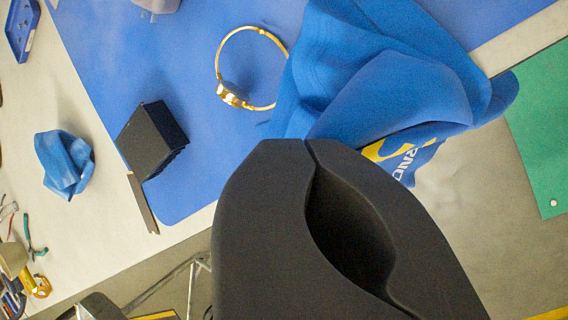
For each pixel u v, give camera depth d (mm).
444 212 1151
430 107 180
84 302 1052
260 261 82
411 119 181
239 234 88
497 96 258
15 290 923
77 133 435
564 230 955
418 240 92
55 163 399
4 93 544
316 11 213
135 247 452
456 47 192
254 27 255
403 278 82
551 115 874
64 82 416
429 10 196
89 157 438
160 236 411
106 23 336
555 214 948
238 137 299
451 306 76
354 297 77
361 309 74
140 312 2547
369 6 208
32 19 395
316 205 131
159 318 2402
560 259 985
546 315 1060
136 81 340
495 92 262
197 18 279
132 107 356
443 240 93
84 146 410
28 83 475
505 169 1005
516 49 180
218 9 266
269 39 255
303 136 254
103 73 363
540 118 894
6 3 452
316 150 133
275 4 243
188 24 285
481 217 1091
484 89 202
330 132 166
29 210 650
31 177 581
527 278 1065
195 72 299
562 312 1024
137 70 334
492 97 256
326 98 244
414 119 182
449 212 1142
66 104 429
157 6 260
